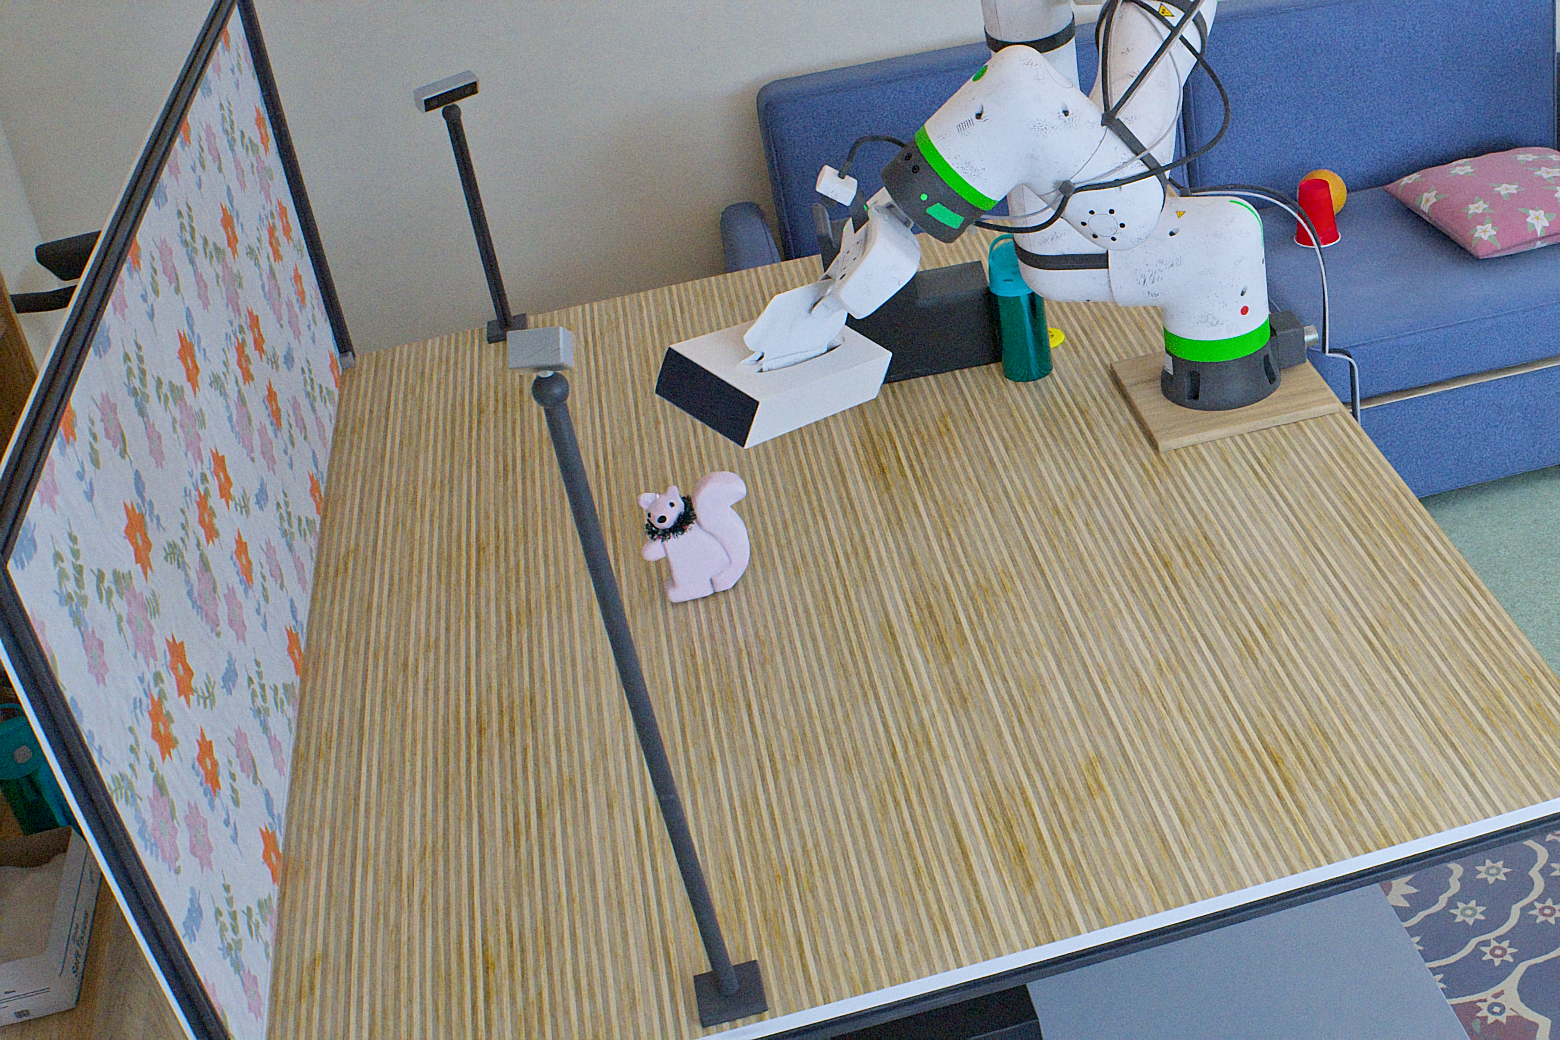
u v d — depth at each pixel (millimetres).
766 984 1774
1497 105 4459
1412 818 1944
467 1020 1736
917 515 2437
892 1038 2444
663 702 2134
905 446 2578
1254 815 1955
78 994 1910
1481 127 4469
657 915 1852
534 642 2236
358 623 2279
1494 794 1969
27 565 1397
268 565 2159
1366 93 4328
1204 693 2121
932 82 3963
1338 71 4275
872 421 2637
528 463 2582
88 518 1565
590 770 2038
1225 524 2395
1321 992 2680
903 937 1824
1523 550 3973
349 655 2224
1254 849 1914
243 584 2031
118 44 3492
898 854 1920
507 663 2202
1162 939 1875
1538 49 4432
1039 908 1853
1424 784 1986
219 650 1882
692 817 1972
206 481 1968
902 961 1797
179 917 1564
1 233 3368
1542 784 1979
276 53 3624
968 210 1942
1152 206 1994
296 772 2043
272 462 2284
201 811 1699
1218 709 2097
